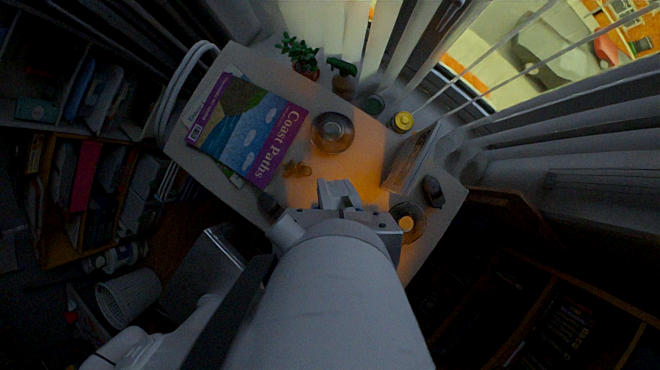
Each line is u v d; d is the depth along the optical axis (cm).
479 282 74.6
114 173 89.6
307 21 59.8
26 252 44.8
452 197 52.8
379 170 52.8
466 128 65.2
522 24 20.5
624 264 23.4
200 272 52.0
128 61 68.2
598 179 29.3
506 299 75.0
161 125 57.9
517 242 76.5
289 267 9.3
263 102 51.5
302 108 51.4
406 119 74.4
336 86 74.2
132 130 89.9
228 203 54.3
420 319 106.9
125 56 58.9
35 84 29.3
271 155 52.2
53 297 69.4
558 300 39.2
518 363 43.6
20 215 39.4
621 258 23.9
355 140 52.4
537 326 43.3
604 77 15.1
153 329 160.9
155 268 154.7
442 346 71.4
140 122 99.0
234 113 51.9
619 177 22.6
